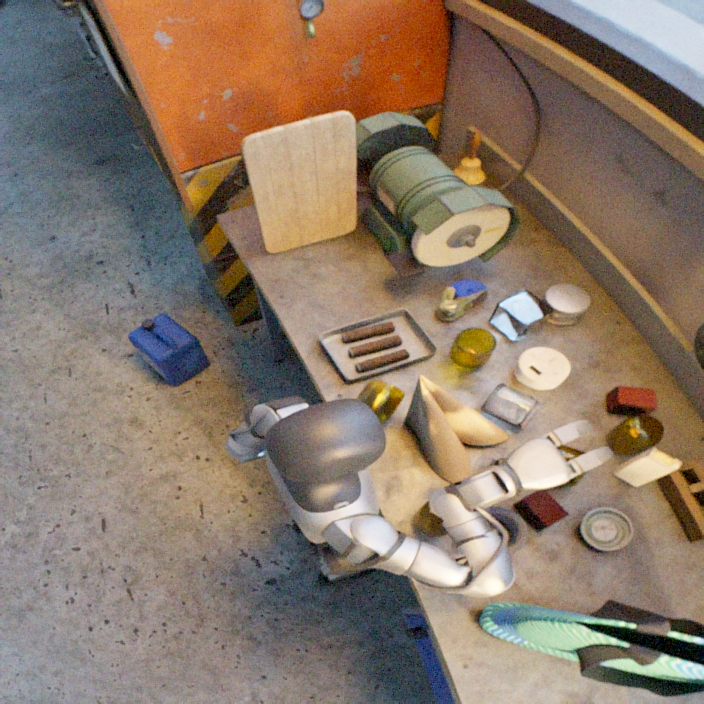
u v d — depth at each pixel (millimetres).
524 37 695
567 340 935
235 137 1176
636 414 854
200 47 897
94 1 689
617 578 818
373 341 1030
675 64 526
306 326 1110
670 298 816
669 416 843
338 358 1067
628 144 693
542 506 843
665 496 817
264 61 950
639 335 890
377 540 728
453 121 1131
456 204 803
